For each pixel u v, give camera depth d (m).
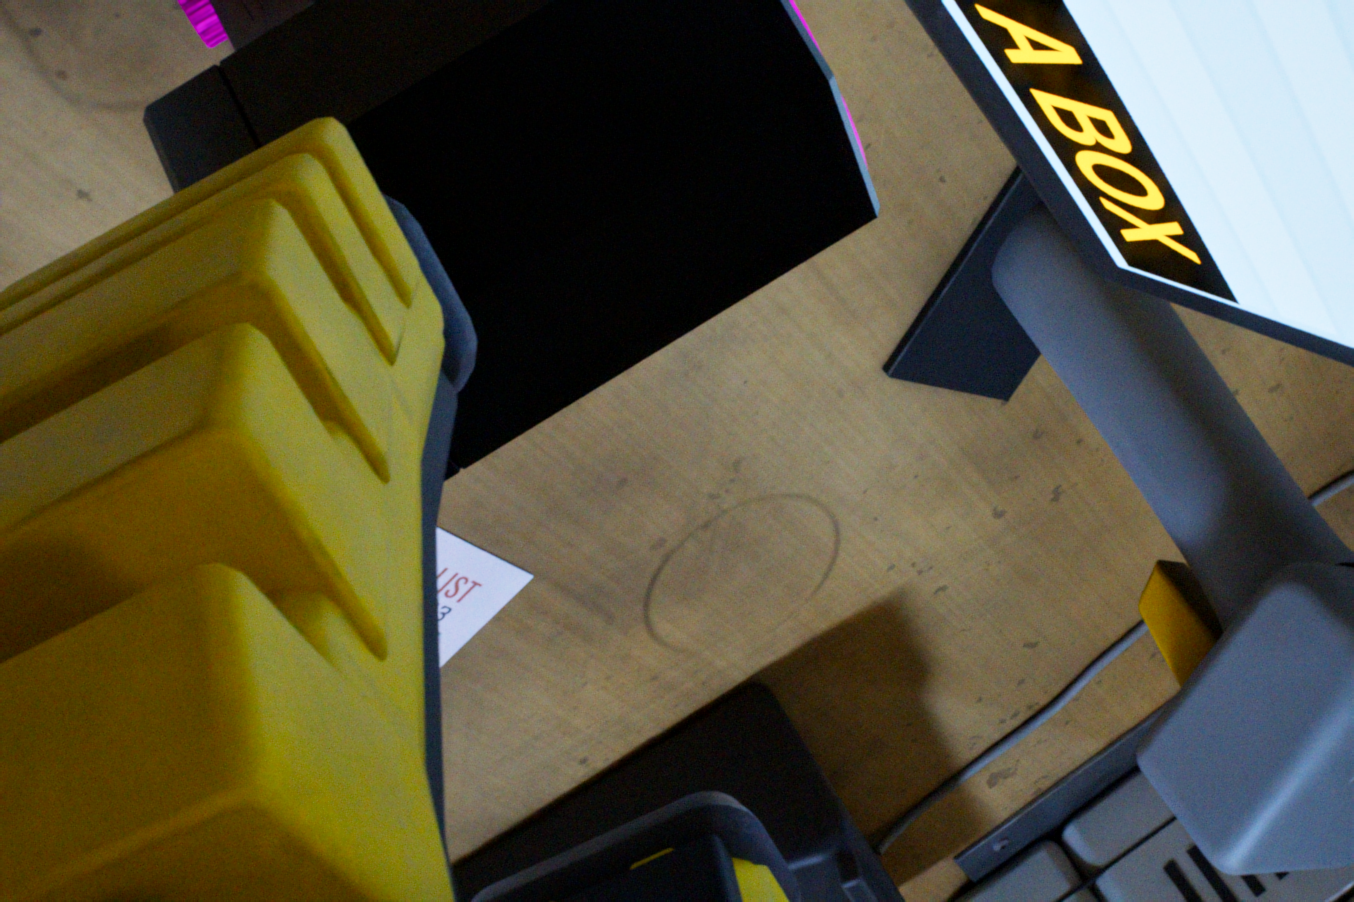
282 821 0.057
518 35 0.233
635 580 0.617
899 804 0.784
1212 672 0.489
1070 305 0.561
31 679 0.061
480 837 0.672
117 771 0.057
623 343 0.250
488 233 0.234
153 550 0.070
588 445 0.568
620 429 0.569
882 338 0.593
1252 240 0.368
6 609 0.071
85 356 0.082
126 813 0.056
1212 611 0.531
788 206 0.247
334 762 0.062
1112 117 0.353
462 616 0.592
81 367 0.082
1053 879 0.836
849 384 0.600
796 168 0.243
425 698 0.083
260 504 0.070
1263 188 0.344
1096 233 0.414
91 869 0.056
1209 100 0.325
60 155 0.431
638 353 0.252
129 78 0.426
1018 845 0.849
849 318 0.581
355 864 0.060
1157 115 0.342
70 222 0.443
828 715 0.717
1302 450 0.744
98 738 0.059
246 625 0.061
